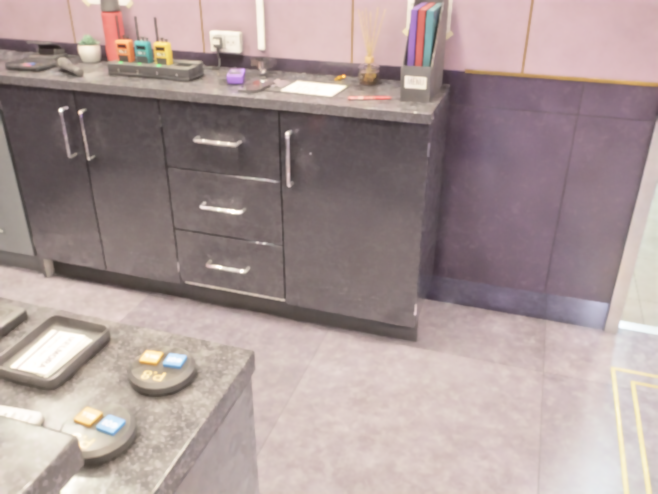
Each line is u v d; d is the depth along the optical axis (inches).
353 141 79.56
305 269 90.67
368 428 77.89
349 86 85.86
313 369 87.95
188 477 28.45
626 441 76.11
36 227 103.98
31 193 100.94
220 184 88.77
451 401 82.26
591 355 90.95
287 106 79.84
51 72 93.06
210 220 92.12
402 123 76.51
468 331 96.09
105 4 93.90
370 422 78.82
